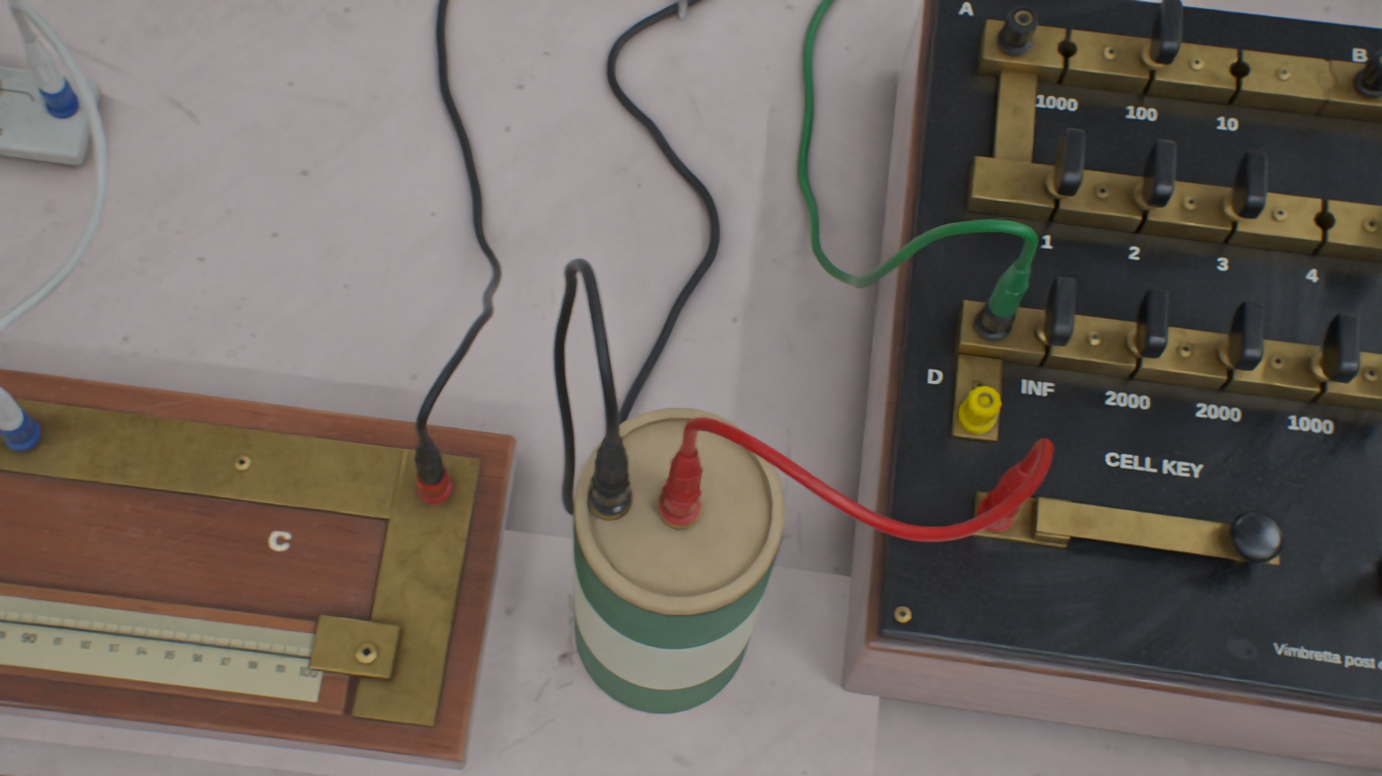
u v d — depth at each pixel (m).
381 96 0.843
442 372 0.691
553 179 0.833
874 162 0.842
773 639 0.765
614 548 0.618
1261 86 0.756
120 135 0.831
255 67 0.846
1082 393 0.721
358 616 0.741
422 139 0.837
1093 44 0.760
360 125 0.838
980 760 0.752
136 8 0.853
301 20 0.855
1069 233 0.744
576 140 0.840
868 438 0.774
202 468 0.757
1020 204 0.736
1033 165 0.741
